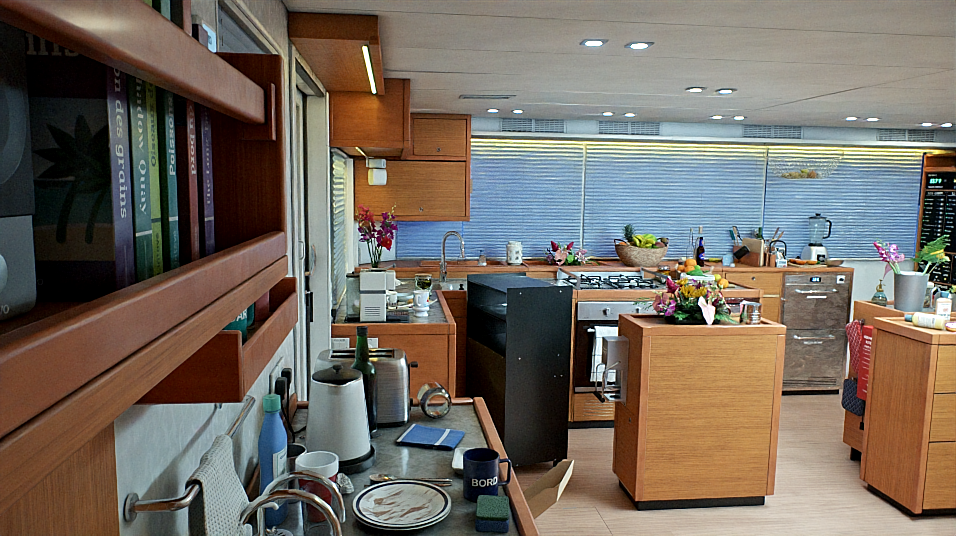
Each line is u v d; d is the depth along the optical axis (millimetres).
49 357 186
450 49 2469
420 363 3267
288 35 1976
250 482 1420
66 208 348
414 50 2498
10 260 297
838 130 5211
